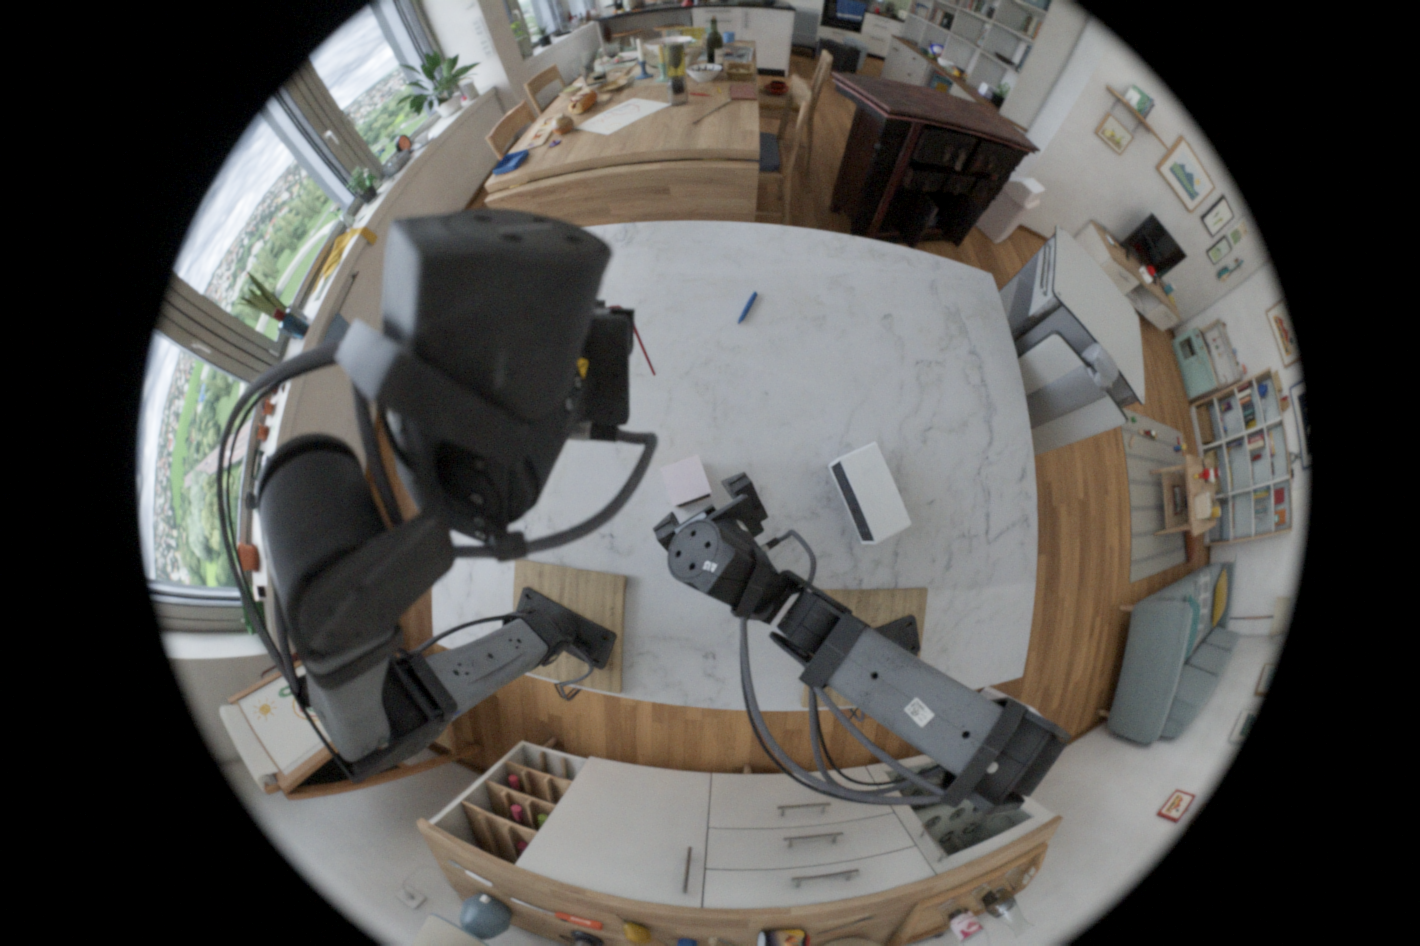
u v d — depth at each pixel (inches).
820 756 9.12
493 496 4.93
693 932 12.54
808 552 15.15
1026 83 24.45
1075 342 23.00
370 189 34.22
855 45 73.87
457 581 22.61
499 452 3.89
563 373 4.29
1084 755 31.97
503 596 22.48
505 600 22.42
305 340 30.74
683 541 12.50
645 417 24.81
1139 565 47.31
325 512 2.44
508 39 35.13
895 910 12.27
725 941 12.00
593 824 24.95
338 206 29.66
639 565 22.96
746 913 13.74
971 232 63.91
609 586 22.15
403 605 3.61
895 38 55.31
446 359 2.83
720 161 31.51
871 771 37.04
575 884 14.99
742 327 26.07
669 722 46.06
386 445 54.74
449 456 4.36
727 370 25.40
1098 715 40.56
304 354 2.36
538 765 38.16
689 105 32.70
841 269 27.23
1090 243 52.26
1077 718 41.44
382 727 4.48
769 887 17.37
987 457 24.09
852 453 21.52
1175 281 41.15
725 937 12.30
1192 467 35.40
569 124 30.47
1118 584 47.22
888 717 8.29
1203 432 48.73
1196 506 32.96
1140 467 52.07
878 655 9.51
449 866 12.55
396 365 2.26
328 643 2.26
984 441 24.34
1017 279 33.59
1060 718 42.15
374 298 46.89
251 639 16.76
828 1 61.33
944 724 7.20
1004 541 22.83
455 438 3.20
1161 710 19.78
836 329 26.04
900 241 60.69
